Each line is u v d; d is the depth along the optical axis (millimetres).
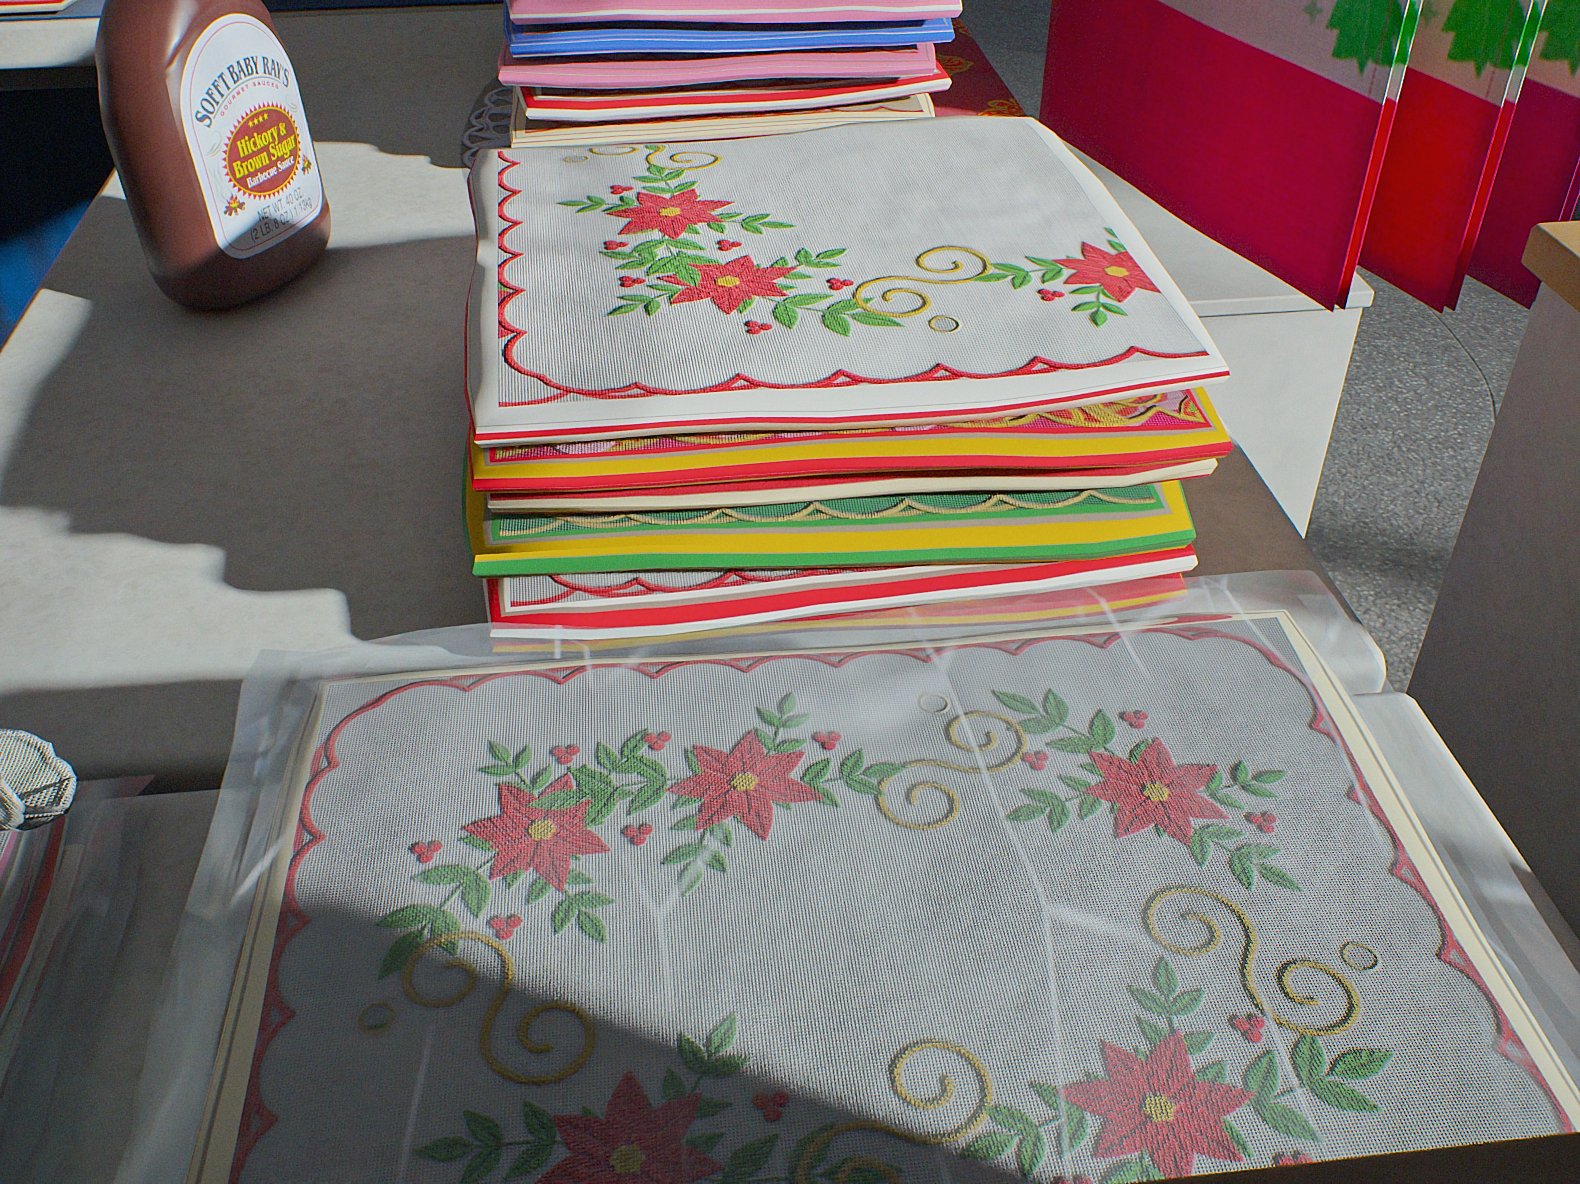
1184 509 552
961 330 538
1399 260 1016
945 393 511
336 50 1136
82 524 630
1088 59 1178
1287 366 1528
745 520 537
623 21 893
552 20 865
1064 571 549
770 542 529
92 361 745
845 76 905
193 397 715
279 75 769
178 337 765
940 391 511
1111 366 521
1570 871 825
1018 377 518
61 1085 412
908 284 563
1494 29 900
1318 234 984
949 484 534
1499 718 883
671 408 497
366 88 1067
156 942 452
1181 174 1095
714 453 506
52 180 2032
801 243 593
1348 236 959
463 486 566
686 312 546
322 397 715
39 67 1225
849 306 549
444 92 1060
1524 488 841
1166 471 543
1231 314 1478
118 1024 428
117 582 597
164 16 703
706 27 891
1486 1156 163
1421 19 948
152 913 461
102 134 2004
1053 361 524
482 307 553
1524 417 836
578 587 544
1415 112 972
